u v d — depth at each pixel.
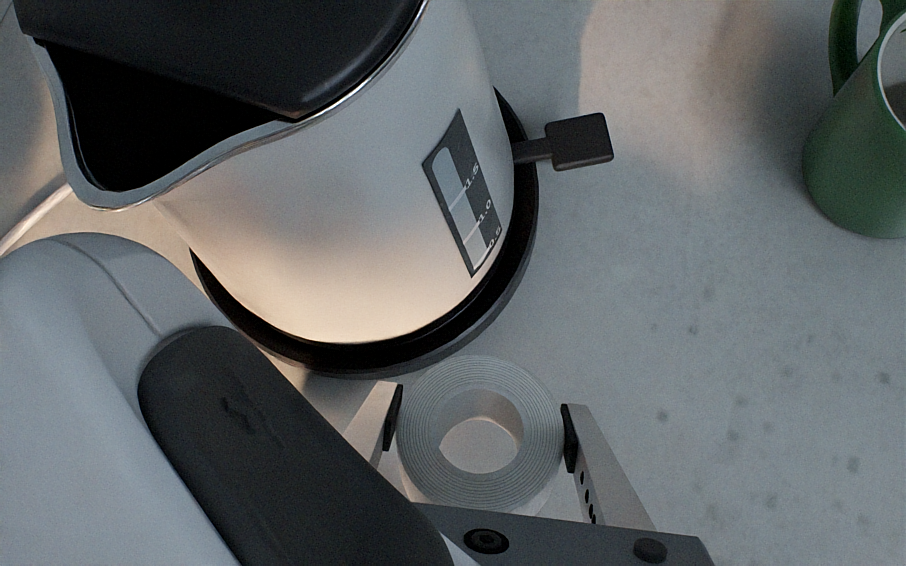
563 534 0.148
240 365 0.062
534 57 0.441
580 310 0.401
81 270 0.054
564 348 0.396
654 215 0.411
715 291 0.398
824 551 0.363
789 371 0.386
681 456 0.378
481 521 0.149
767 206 0.408
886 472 0.370
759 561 0.364
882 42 0.324
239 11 0.201
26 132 0.450
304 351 0.386
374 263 0.289
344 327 0.342
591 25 0.444
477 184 0.303
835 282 0.396
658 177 0.417
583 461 0.218
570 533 0.149
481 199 0.315
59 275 0.052
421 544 0.065
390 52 0.207
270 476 0.056
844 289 0.394
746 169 0.415
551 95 0.434
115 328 0.053
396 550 0.062
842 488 0.370
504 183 0.347
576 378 0.391
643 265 0.405
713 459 0.377
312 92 0.198
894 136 0.318
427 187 0.268
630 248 0.407
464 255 0.332
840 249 0.400
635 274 0.404
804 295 0.395
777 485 0.372
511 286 0.384
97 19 0.206
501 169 0.336
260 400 0.062
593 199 0.416
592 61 0.438
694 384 0.387
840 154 0.361
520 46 0.443
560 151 0.380
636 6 0.445
